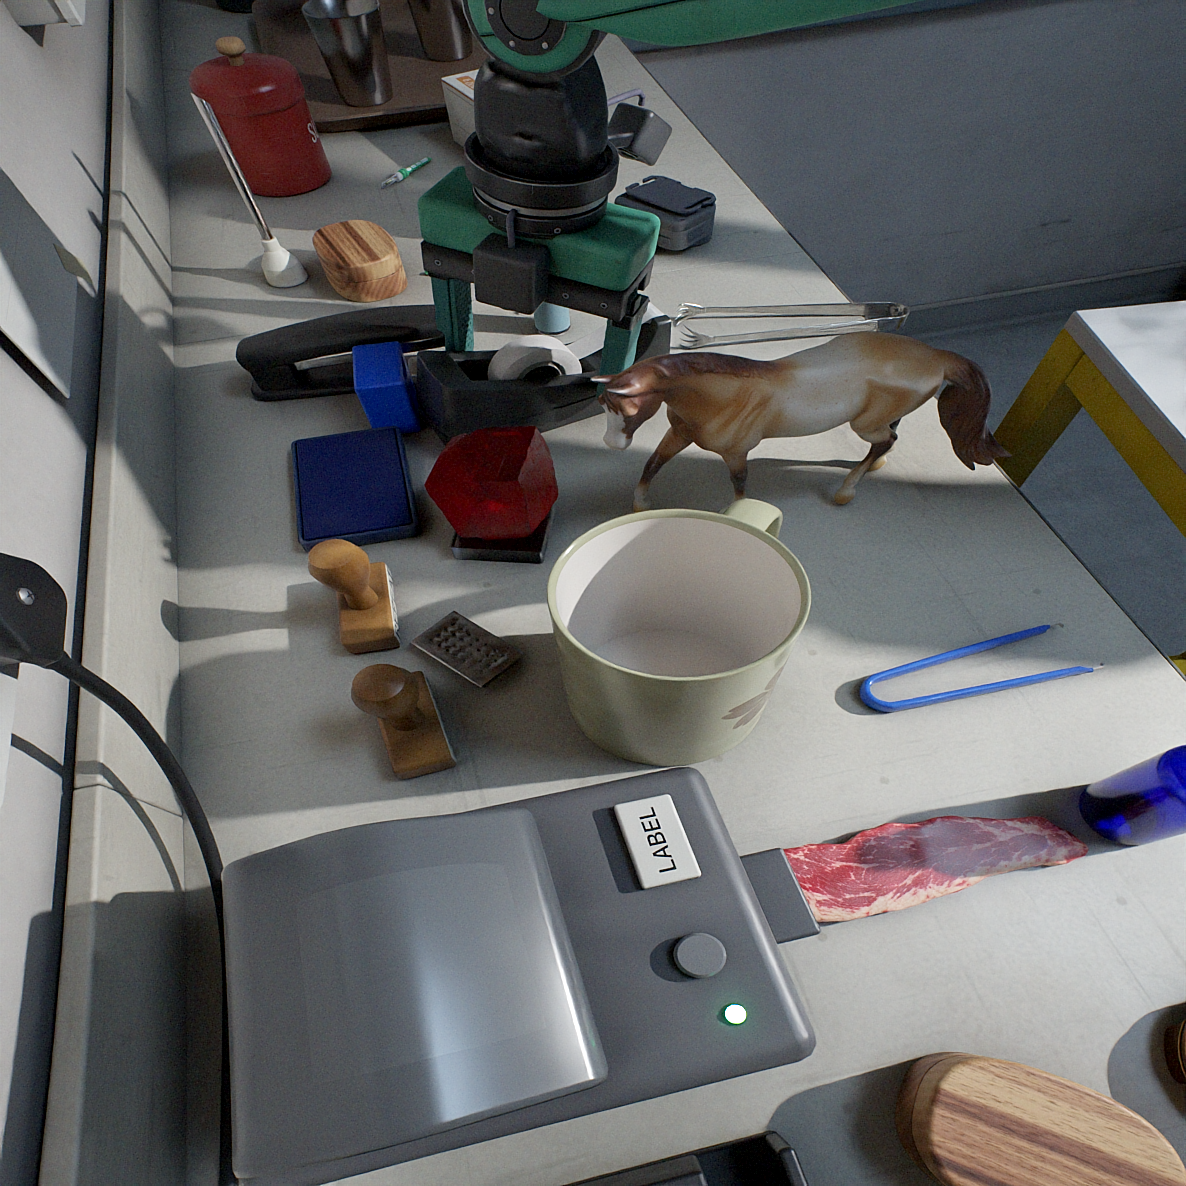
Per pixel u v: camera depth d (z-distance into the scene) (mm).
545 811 286
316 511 477
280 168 698
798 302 606
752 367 365
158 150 745
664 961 255
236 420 547
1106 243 1800
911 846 352
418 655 430
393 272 610
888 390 381
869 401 390
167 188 731
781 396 379
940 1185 290
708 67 1265
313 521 472
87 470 434
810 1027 246
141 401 497
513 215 372
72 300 463
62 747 333
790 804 375
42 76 568
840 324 570
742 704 324
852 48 1289
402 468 503
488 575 461
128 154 645
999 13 1295
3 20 535
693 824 281
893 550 462
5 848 282
